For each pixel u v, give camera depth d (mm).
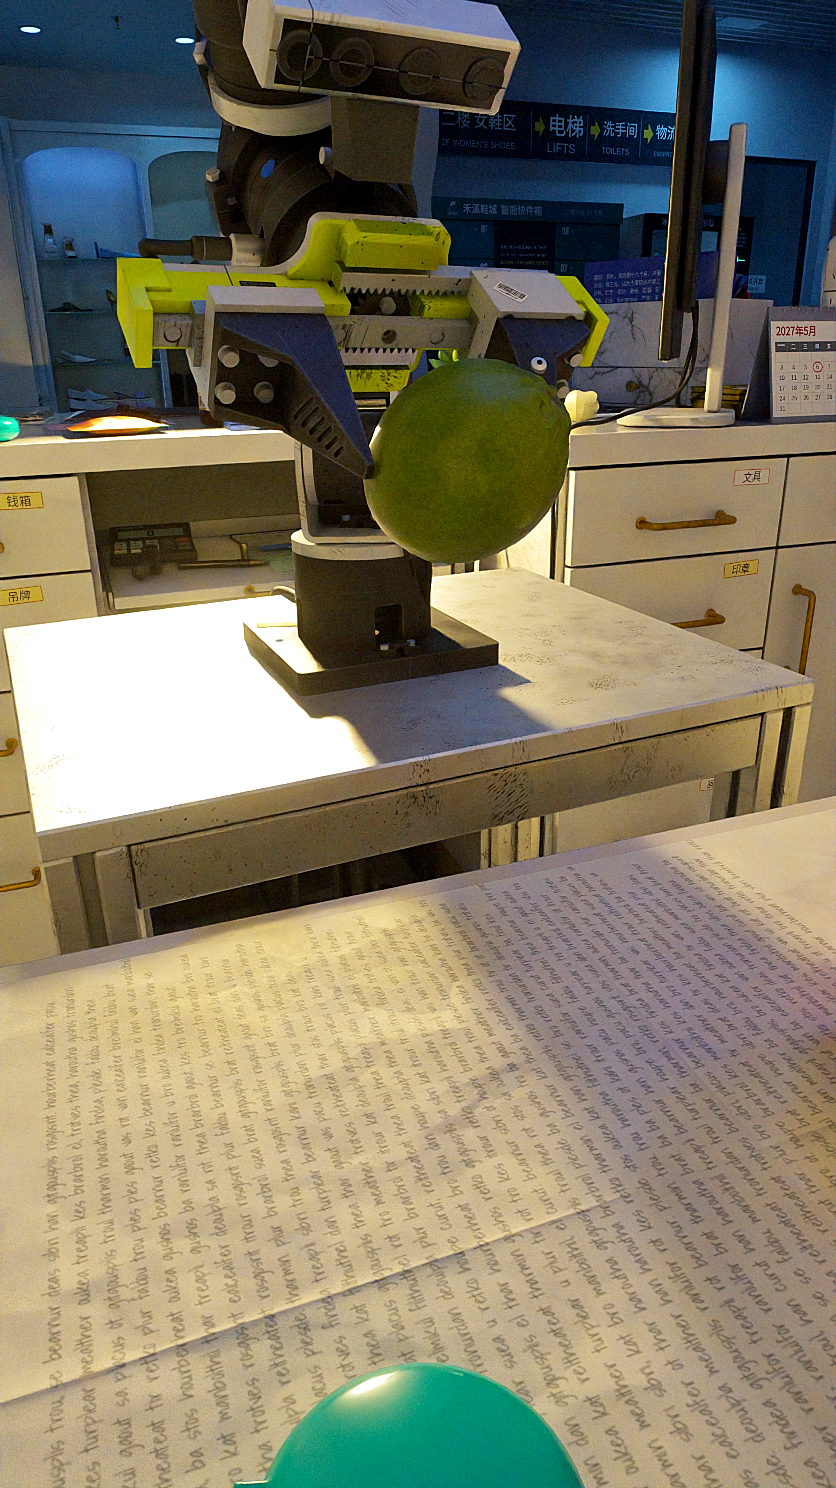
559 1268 249
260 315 305
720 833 468
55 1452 208
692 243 1150
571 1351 228
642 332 1574
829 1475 201
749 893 417
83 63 5466
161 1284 246
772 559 1366
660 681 601
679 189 1105
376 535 606
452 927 397
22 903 1439
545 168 6809
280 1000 354
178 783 472
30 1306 241
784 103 7235
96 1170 281
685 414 1267
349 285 337
